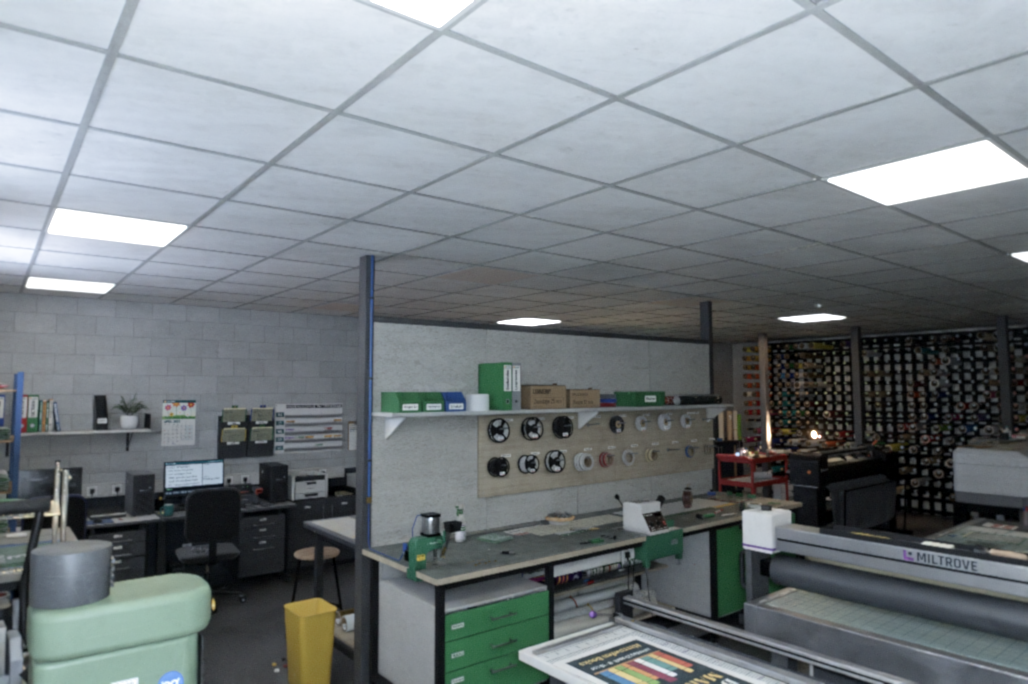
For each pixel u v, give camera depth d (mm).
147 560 5931
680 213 3235
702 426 6199
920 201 3034
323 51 1682
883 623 2652
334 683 4187
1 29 1555
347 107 2009
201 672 1042
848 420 10675
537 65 1754
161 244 3858
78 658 942
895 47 1660
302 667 4024
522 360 4940
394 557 3842
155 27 1559
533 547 4084
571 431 5167
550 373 5103
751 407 12099
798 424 10826
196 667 1046
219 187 2808
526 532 4513
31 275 4913
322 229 3553
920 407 9549
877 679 1972
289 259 4358
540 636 3828
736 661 2256
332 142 2304
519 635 3735
